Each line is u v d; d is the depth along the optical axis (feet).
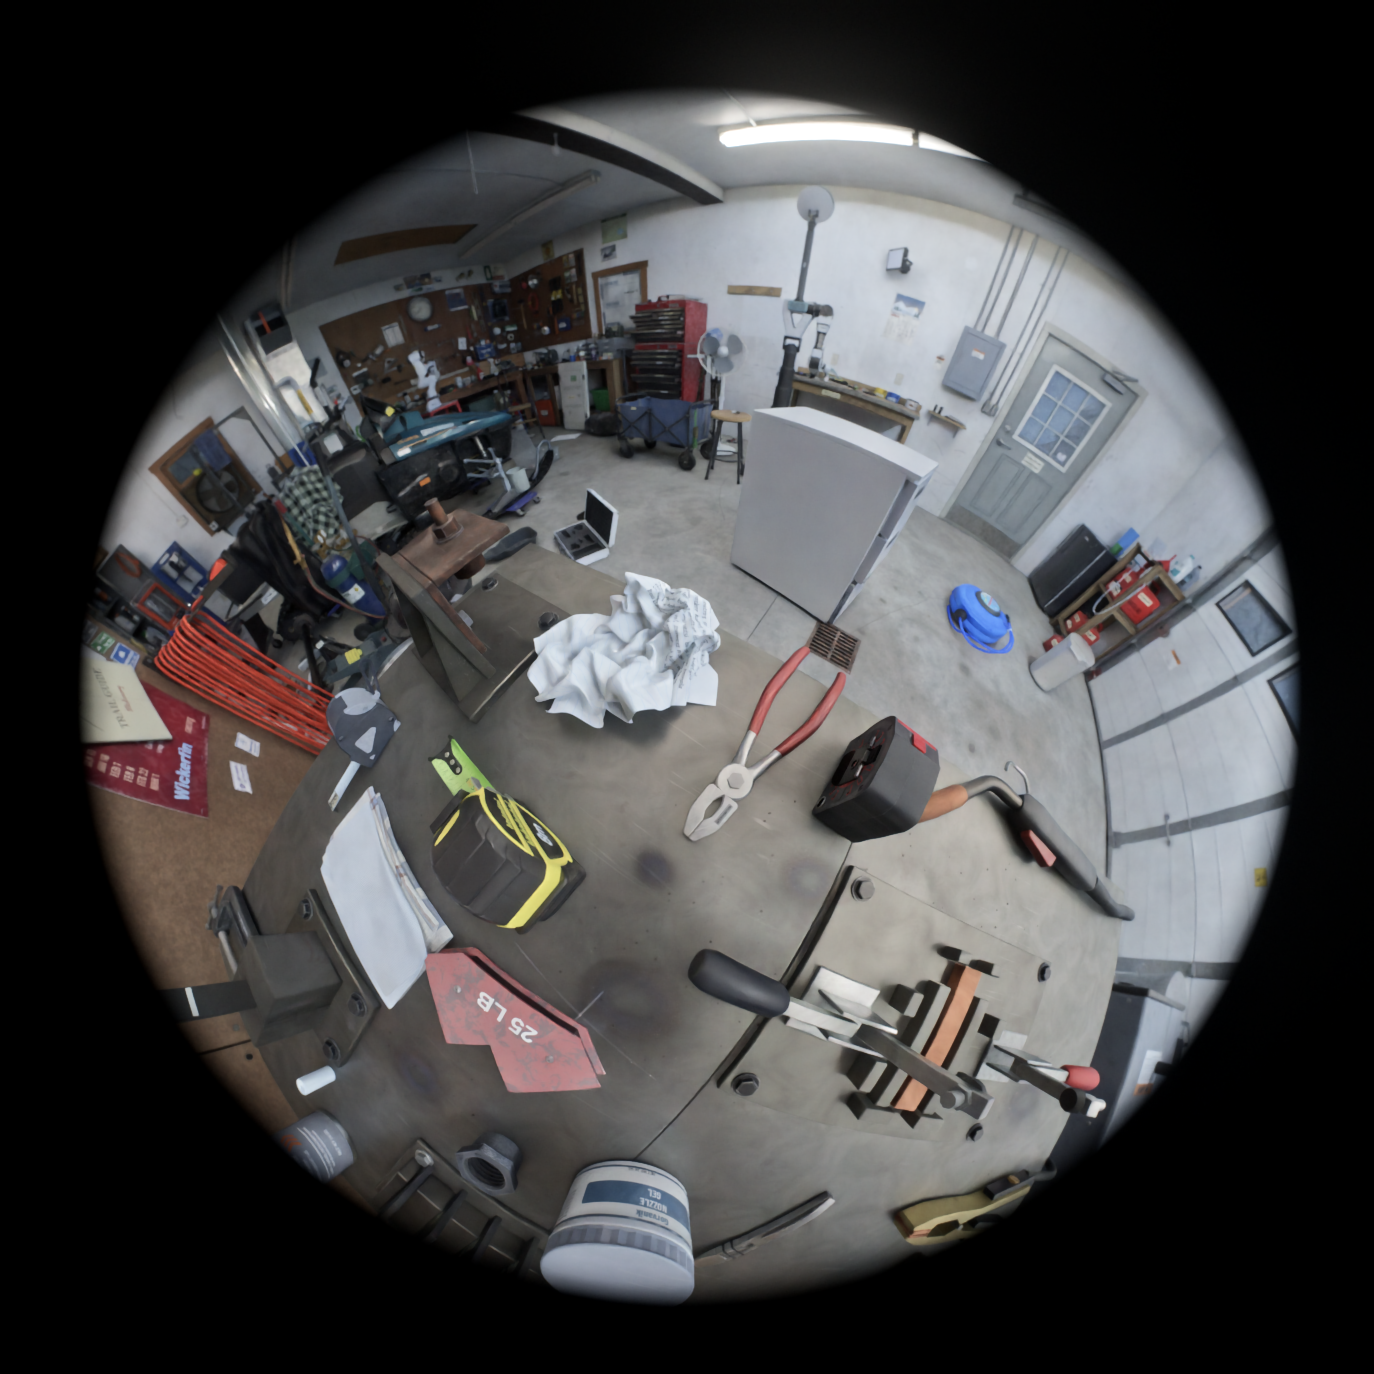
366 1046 0.261
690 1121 0.305
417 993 0.389
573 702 0.766
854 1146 0.227
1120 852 2.190
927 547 6.356
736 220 2.741
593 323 7.117
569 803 0.668
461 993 0.385
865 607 4.933
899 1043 0.273
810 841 0.640
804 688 0.838
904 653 4.466
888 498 2.584
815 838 0.643
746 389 7.711
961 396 4.368
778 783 0.707
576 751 0.731
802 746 0.754
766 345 6.081
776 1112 0.312
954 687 4.184
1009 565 6.756
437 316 4.898
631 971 0.494
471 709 0.731
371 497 3.922
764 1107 0.321
